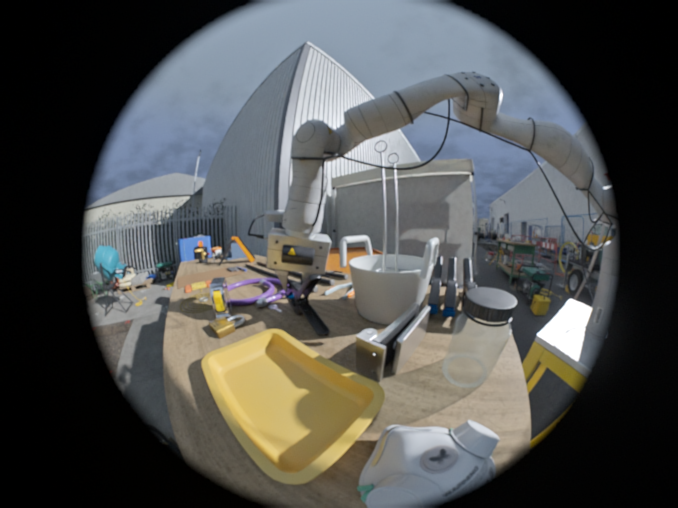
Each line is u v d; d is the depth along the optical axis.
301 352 0.182
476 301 0.126
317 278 0.272
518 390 0.069
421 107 0.167
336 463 0.052
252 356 0.179
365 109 0.190
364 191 3.353
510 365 0.114
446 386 0.128
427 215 2.691
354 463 0.052
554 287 1.501
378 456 0.052
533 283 1.412
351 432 0.073
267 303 0.362
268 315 0.318
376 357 0.156
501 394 0.080
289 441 0.068
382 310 0.284
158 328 0.894
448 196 2.416
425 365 0.174
